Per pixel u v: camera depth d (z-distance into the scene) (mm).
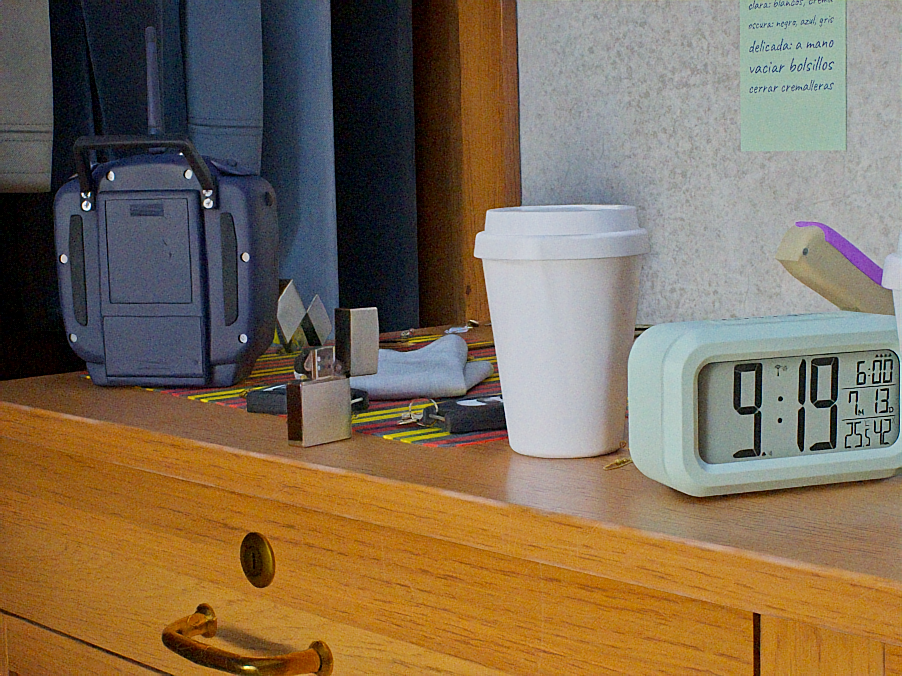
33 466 1173
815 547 702
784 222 1376
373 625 914
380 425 1016
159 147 1181
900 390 818
